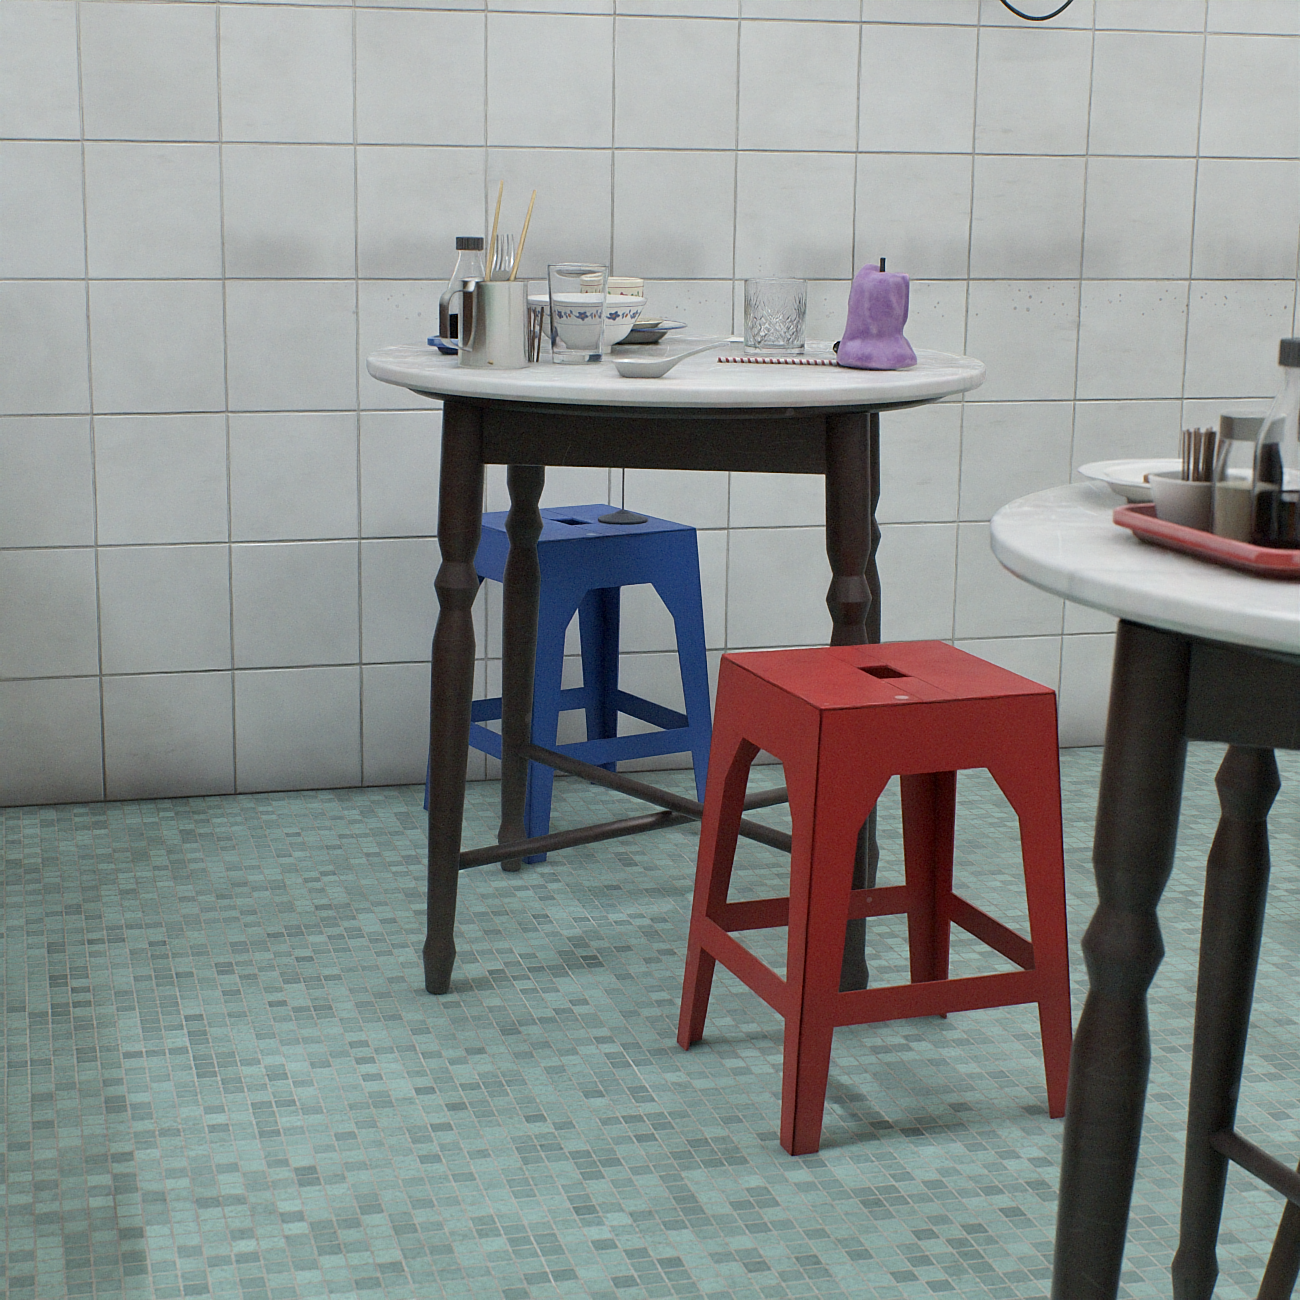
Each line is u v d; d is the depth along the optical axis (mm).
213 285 3518
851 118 3723
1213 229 3926
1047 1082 2483
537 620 3230
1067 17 3783
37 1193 2278
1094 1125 1522
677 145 3659
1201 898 3242
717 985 2875
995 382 3880
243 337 3545
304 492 3617
